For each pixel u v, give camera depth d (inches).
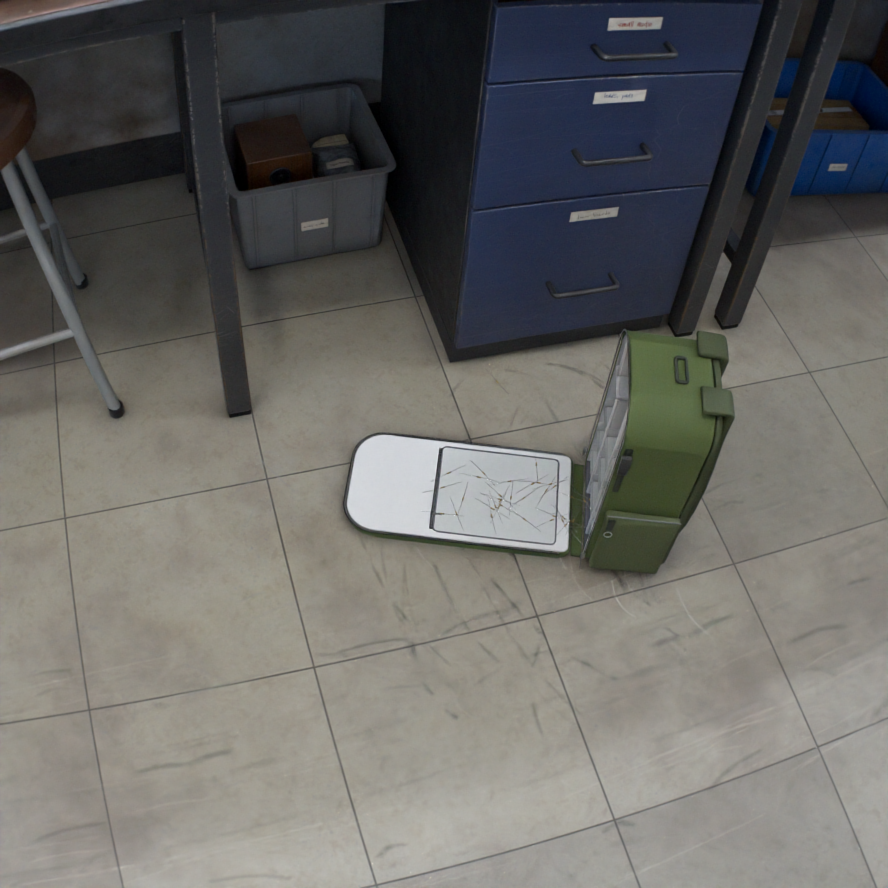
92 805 48.59
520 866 48.87
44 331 68.13
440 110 59.26
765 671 56.63
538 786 51.69
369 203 71.35
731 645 57.57
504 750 52.85
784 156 59.85
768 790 52.05
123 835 47.81
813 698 55.66
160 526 59.50
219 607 56.65
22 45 38.16
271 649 55.38
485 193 56.51
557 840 49.87
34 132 71.06
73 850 46.87
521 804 51.01
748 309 74.64
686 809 51.24
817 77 54.83
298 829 49.18
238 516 60.42
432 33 57.55
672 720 54.48
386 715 53.59
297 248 72.65
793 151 59.57
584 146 55.65
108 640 54.64
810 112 57.11
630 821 50.71
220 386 66.29
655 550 57.23
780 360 71.73
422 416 66.05
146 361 67.12
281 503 61.24
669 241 64.26
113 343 67.88
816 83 55.22
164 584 57.18
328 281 72.81
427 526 60.40
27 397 64.49
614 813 50.95
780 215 64.26
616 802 51.35
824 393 70.17
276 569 58.48
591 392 68.38
